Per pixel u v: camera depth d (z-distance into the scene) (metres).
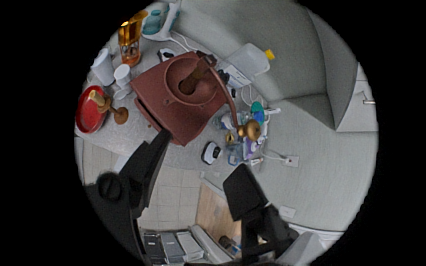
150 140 0.249
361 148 0.152
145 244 0.344
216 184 1.005
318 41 0.137
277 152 0.624
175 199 1.037
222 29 0.259
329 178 0.298
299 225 0.306
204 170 0.381
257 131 0.178
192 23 0.218
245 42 0.317
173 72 0.153
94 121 0.094
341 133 0.292
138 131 0.222
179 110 0.187
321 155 0.381
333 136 0.337
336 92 0.214
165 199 0.944
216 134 0.423
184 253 0.542
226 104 0.462
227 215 1.662
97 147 0.391
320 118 0.425
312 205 0.315
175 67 0.149
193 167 0.350
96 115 0.099
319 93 0.435
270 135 0.705
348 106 0.134
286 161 0.525
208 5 0.126
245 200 0.055
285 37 0.217
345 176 0.213
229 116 0.326
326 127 0.384
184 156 0.328
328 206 0.230
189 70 0.181
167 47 0.244
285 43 0.249
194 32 0.274
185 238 0.797
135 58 0.152
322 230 0.166
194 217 1.183
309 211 0.310
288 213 0.402
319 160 0.384
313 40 0.151
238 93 0.523
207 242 0.806
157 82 0.149
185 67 0.169
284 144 0.599
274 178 0.580
